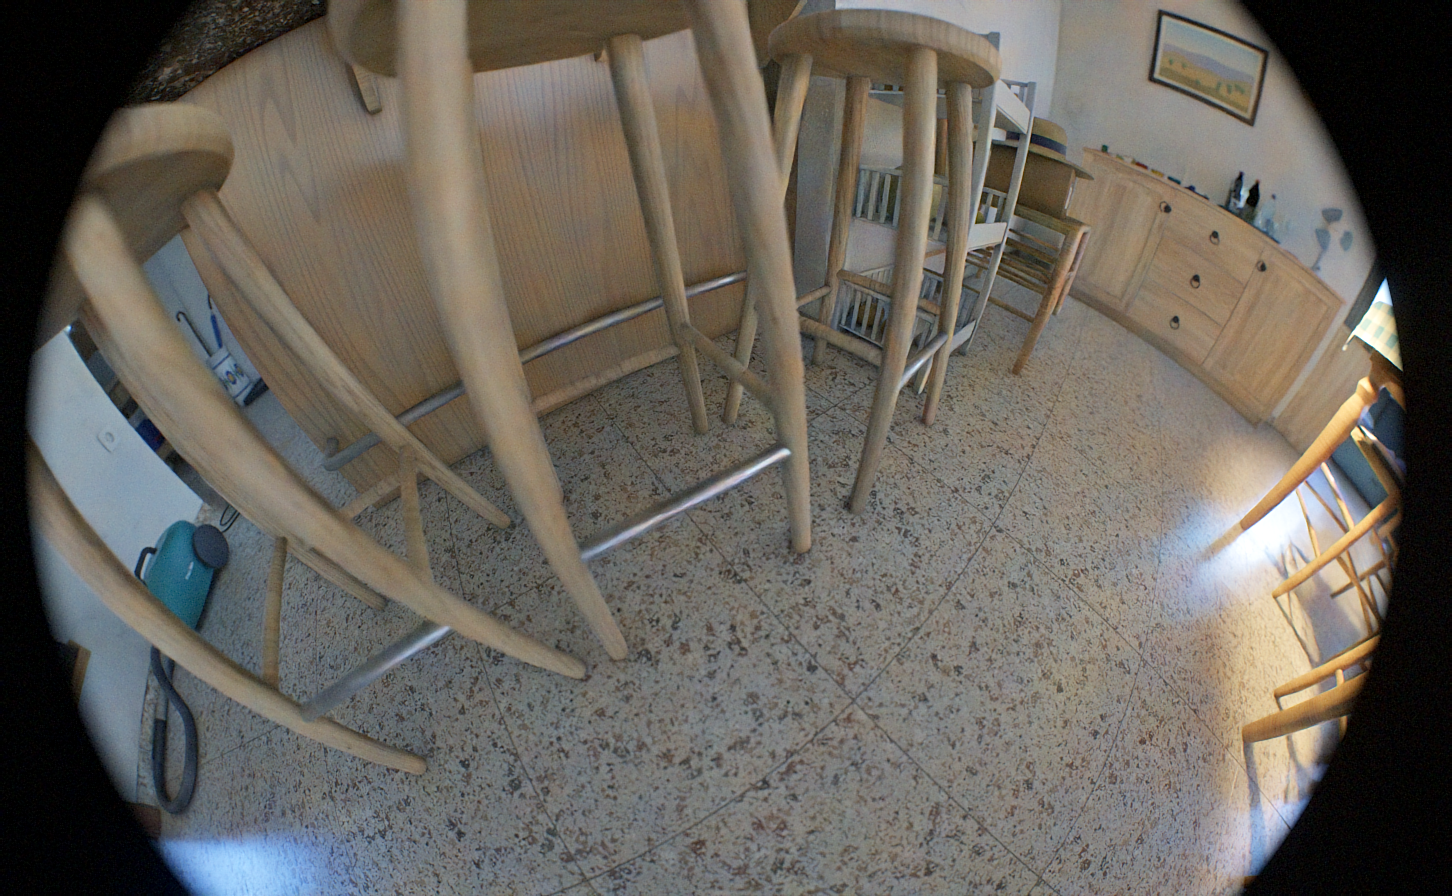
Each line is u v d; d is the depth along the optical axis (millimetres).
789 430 343
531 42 155
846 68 298
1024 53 622
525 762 312
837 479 607
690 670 407
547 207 520
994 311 1107
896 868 202
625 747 337
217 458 81
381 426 311
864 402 746
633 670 407
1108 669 292
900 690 361
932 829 227
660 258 393
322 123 196
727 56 133
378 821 199
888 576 475
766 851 242
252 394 1216
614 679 398
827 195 652
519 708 362
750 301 522
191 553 321
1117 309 1124
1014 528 497
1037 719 285
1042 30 562
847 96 362
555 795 286
